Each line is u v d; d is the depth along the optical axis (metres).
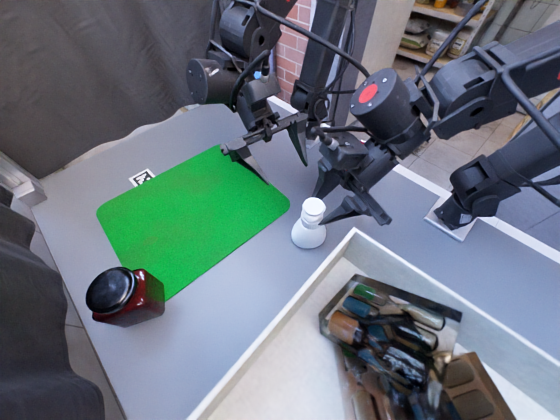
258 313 0.398
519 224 0.883
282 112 0.736
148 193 0.547
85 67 0.527
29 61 0.473
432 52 2.468
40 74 0.495
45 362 0.322
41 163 0.564
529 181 0.352
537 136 0.328
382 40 1.541
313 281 0.216
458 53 2.407
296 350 0.241
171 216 0.510
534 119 0.211
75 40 0.494
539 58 0.207
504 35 2.257
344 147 0.273
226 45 0.371
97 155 0.628
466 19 0.249
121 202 0.533
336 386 0.224
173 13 0.581
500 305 0.403
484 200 0.377
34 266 0.391
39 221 0.509
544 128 0.207
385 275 0.259
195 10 0.613
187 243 0.472
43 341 0.337
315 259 0.453
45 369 0.315
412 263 0.447
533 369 0.195
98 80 0.559
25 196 0.511
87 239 0.483
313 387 0.224
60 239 0.483
